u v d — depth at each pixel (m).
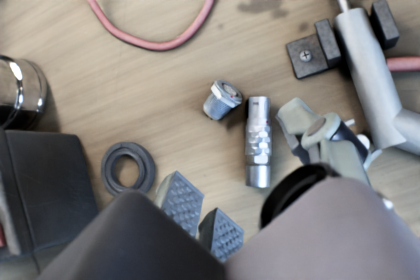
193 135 0.263
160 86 0.271
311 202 0.062
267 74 0.250
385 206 0.058
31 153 0.236
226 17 0.259
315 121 0.134
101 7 0.288
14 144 0.225
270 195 0.079
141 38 0.277
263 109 0.237
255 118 0.236
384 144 0.210
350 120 0.222
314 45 0.238
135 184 0.267
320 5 0.241
